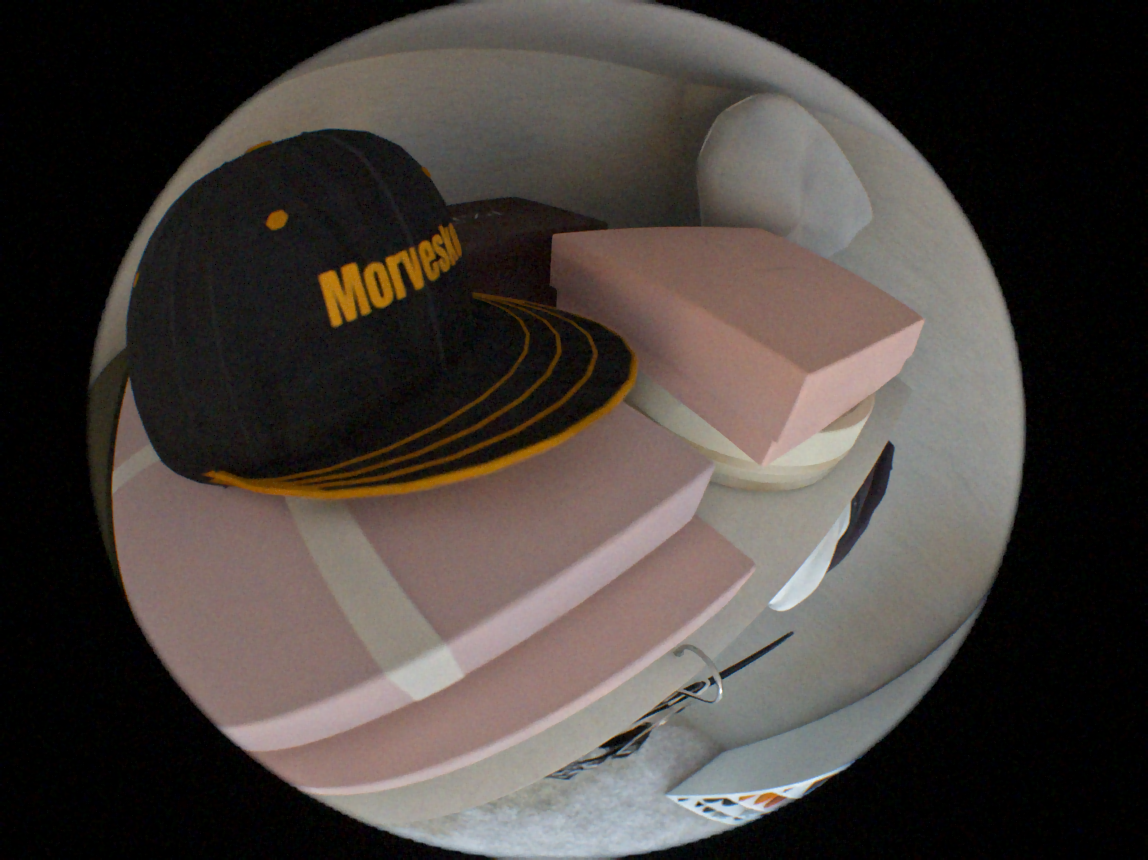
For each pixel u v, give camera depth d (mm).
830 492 324
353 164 113
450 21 204
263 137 308
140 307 89
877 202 470
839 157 400
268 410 118
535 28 274
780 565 271
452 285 160
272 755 80
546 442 119
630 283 284
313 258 108
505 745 124
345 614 100
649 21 202
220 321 99
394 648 95
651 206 782
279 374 115
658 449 157
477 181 552
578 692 129
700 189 486
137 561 91
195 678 66
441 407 144
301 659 87
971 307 395
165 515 113
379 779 90
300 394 122
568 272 340
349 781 85
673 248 331
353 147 113
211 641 82
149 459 132
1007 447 381
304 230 104
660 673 214
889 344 259
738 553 175
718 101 585
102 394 205
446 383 158
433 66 375
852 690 837
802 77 243
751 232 429
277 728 71
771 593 254
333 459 129
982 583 432
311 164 102
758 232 436
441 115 445
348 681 85
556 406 132
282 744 77
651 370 306
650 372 308
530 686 130
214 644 81
